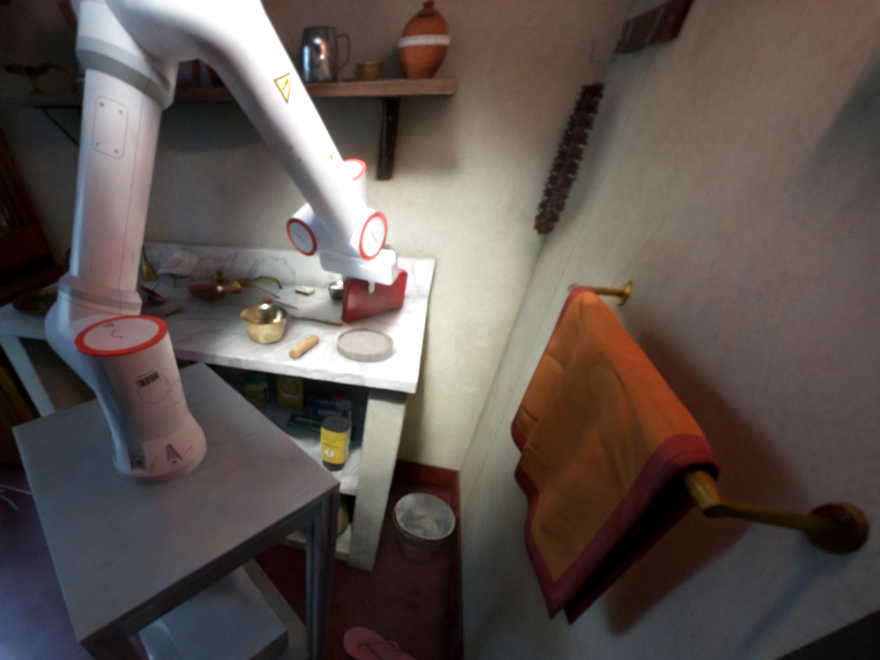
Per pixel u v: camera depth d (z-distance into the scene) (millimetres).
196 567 483
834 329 278
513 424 691
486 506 1083
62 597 1305
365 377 831
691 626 351
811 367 289
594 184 748
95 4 431
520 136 893
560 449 514
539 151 900
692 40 516
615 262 612
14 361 1191
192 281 1293
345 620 1228
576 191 836
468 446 1474
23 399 1366
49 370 1236
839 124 301
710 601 337
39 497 575
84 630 427
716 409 367
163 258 1318
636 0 712
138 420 530
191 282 1285
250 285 1253
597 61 709
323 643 961
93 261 539
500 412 1115
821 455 271
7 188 1320
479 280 1106
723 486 345
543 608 638
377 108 935
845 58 306
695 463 285
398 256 1124
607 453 382
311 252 775
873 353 252
